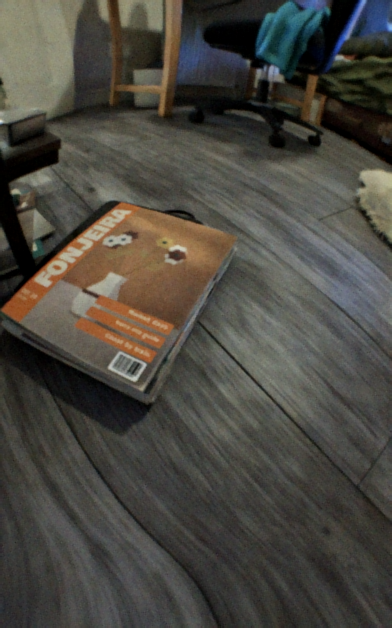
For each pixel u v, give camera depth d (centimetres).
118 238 39.9
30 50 93.4
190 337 36.4
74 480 23.7
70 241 39.8
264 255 48.2
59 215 51.8
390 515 21.5
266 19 61.6
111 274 35.3
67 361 30.1
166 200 57.2
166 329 30.7
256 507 23.5
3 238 44.3
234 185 64.7
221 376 33.2
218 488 24.9
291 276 45.5
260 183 67.4
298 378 33.7
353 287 45.6
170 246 39.6
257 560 19.1
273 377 33.6
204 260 38.1
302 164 83.8
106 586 16.8
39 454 24.8
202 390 31.9
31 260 36.7
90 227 41.3
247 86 177.8
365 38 145.7
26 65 95.3
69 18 101.1
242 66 173.0
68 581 16.8
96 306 31.9
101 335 29.5
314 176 77.8
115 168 67.0
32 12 89.1
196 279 35.7
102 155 73.5
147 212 44.8
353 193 75.3
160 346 29.3
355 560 19.1
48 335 28.8
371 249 54.8
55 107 118.7
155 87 102.9
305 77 146.8
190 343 35.8
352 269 48.9
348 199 70.8
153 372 27.3
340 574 18.4
